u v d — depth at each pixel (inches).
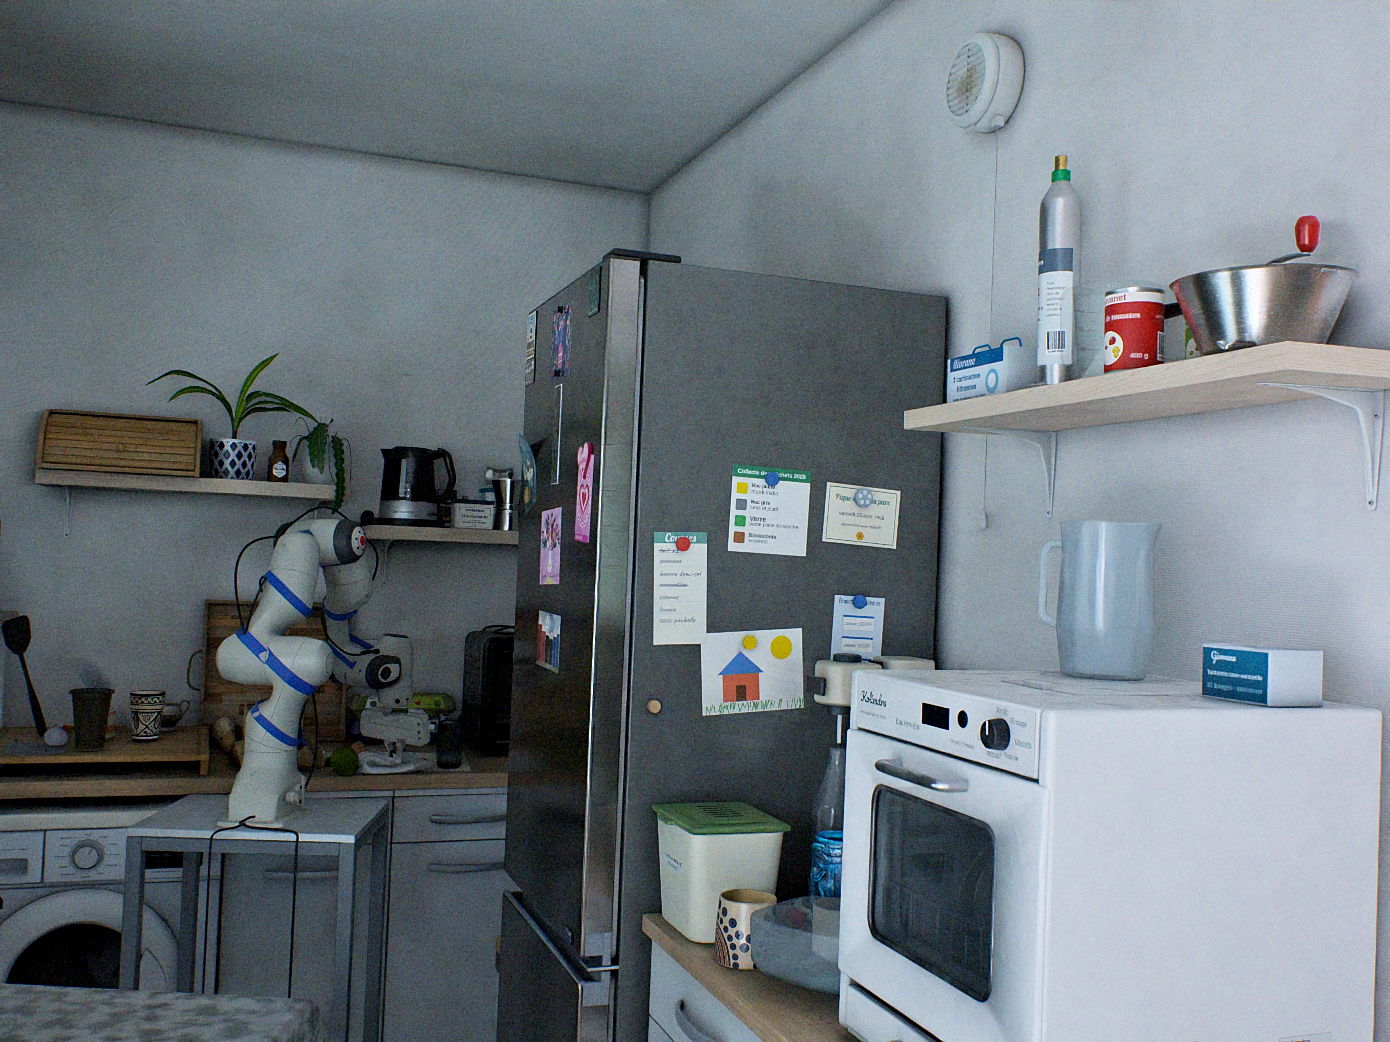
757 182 130.52
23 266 139.23
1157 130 74.33
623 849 84.79
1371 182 60.20
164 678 143.75
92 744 121.89
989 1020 51.49
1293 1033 52.88
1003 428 80.61
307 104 135.65
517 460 157.88
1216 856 51.59
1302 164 64.13
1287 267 55.84
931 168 98.16
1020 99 87.46
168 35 118.51
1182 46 72.69
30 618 139.15
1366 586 59.39
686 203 150.55
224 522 146.09
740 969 73.44
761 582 88.29
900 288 101.79
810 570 89.59
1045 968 48.78
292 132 145.15
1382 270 59.39
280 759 109.39
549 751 93.27
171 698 143.98
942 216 96.31
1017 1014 49.77
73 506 140.72
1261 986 52.32
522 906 104.42
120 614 142.25
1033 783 49.72
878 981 59.96
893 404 91.98
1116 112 77.86
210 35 118.10
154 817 107.42
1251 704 54.79
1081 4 81.61
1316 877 53.38
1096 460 78.08
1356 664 59.71
